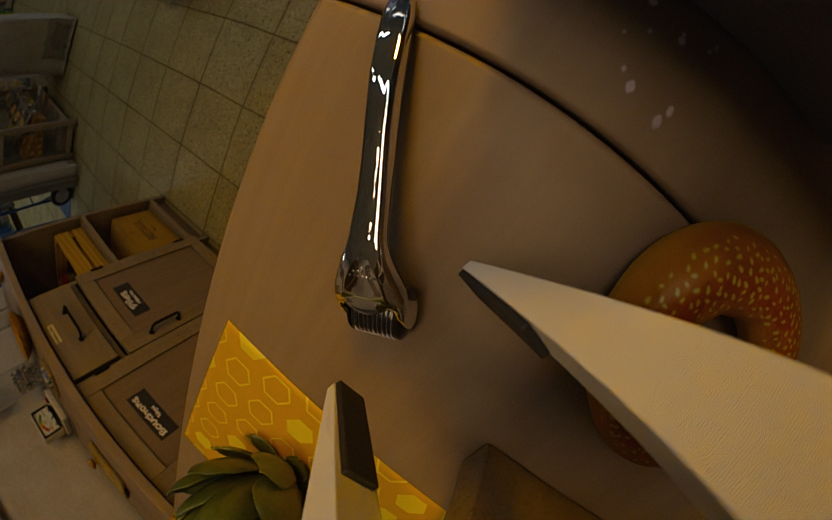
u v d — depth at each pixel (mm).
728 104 68
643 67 81
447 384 161
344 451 67
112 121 1570
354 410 84
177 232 1408
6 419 720
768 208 70
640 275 89
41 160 1681
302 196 160
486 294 70
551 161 110
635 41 79
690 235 78
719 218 84
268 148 159
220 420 267
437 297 148
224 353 229
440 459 179
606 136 99
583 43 89
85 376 726
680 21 65
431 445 178
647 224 101
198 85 1224
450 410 165
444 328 152
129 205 1347
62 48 1629
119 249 1306
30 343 725
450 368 157
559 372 134
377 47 104
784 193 63
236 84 1147
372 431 193
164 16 1178
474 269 79
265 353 209
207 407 269
